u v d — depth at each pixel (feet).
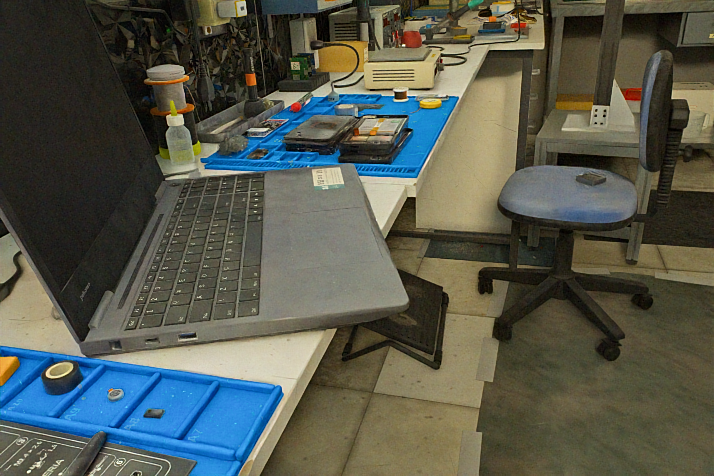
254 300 1.543
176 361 1.418
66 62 1.817
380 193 2.358
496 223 8.301
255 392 1.283
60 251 1.431
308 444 4.895
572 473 4.484
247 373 1.360
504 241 7.010
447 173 8.183
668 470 4.468
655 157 4.893
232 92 3.771
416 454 4.734
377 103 3.788
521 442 4.788
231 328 1.445
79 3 2.092
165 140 2.906
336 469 4.640
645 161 4.958
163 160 2.933
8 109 1.394
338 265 1.688
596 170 6.183
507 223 8.257
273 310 1.487
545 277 6.345
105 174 1.852
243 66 3.900
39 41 1.674
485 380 5.497
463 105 7.724
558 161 11.031
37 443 1.174
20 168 1.366
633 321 6.233
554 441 4.780
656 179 9.915
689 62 10.665
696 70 10.689
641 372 5.491
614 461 4.568
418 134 3.075
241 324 1.444
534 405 5.166
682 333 6.001
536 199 5.553
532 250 7.770
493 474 4.511
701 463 4.514
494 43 5.966
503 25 6.752
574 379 5.448
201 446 1.121
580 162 10.910
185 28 3.218
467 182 8.160
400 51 4.347
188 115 2.901
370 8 5.547
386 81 4.124
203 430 1.187
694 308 6.395
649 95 4.734
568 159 11.102
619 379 5.418
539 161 7.269
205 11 3.308
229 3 3.289
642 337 5.974
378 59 4.114
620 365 5.596
